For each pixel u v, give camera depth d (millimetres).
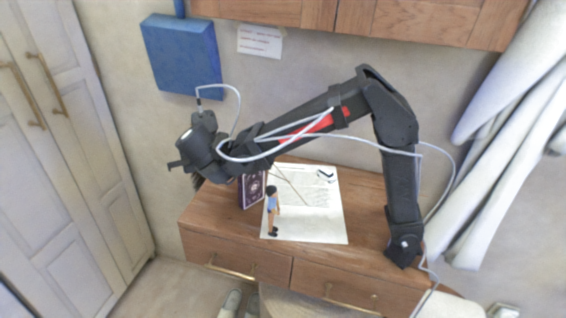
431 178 883
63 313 1020
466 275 1082
